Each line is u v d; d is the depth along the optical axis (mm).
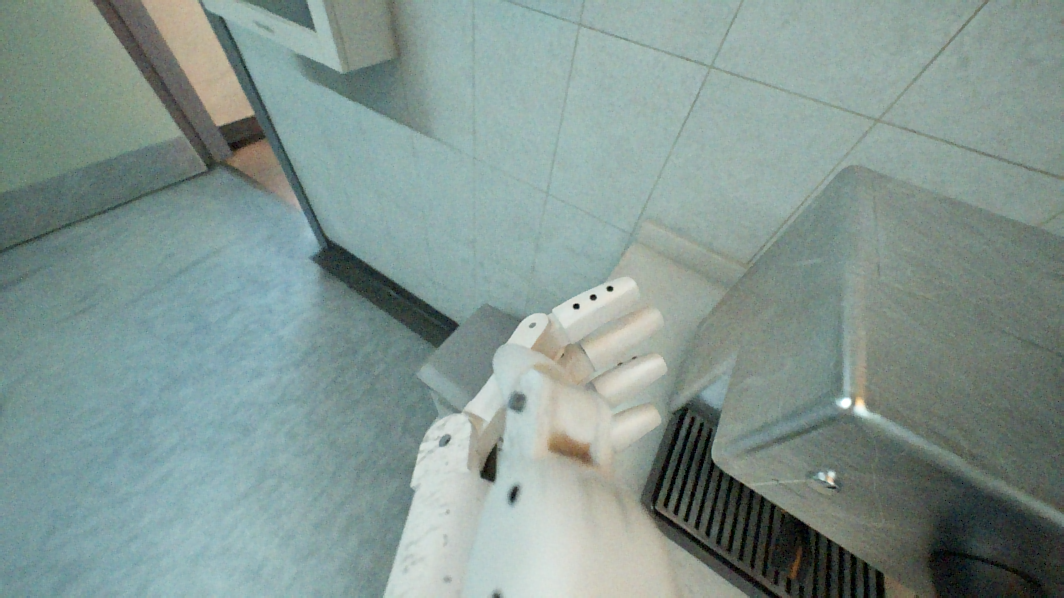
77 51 1432
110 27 1509
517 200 806
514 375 66
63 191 1582
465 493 78
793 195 496
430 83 732
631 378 135
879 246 247
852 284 222
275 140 1285
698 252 616
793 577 264
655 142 555
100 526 1001
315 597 960
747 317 351
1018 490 151
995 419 169
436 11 623
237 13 716
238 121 2188
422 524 74
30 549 957
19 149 1430
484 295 1170
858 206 281
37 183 1509
